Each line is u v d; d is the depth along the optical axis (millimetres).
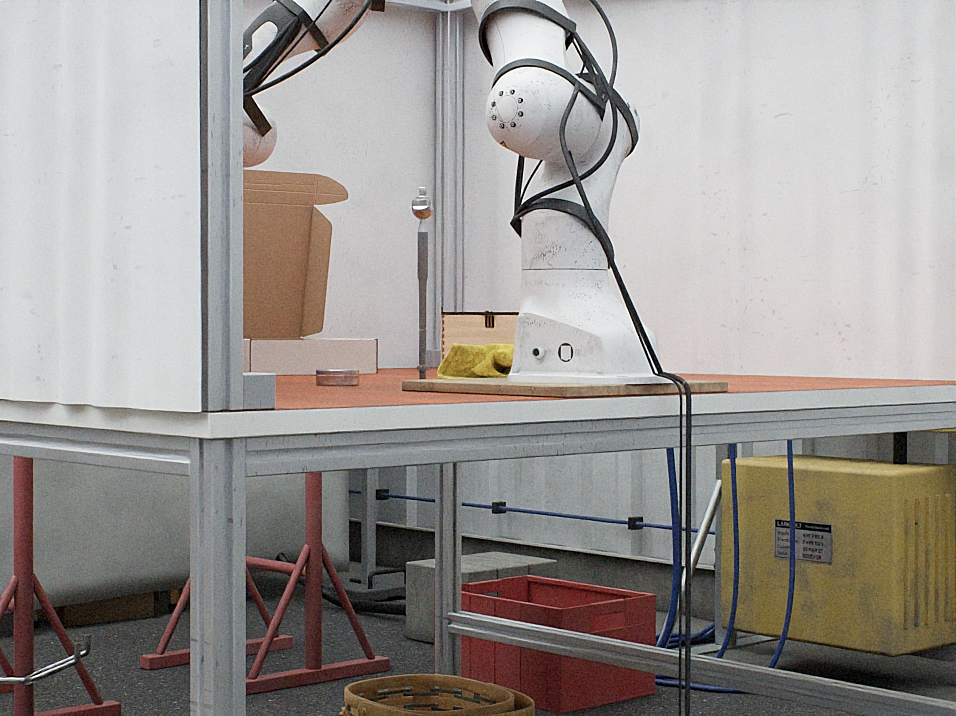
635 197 3196
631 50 3198
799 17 2911
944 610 3779
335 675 3901
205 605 1654
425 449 1837
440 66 3520
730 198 3021
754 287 2996
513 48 2136
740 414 2183
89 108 1777
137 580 4655
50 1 1832
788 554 3849
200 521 1664
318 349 2940
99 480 4551
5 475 4363
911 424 2444
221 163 1644
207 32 1623
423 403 1826
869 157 2812
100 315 1740
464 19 3535
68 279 1796
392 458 1795
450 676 3290
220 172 1633
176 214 1640
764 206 2973
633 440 2047
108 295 1731
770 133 2959
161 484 4665
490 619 3426
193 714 1671
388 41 3458
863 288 2819
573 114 2090
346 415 1740
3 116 1913
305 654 3877
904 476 3665
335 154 3368
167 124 1652
